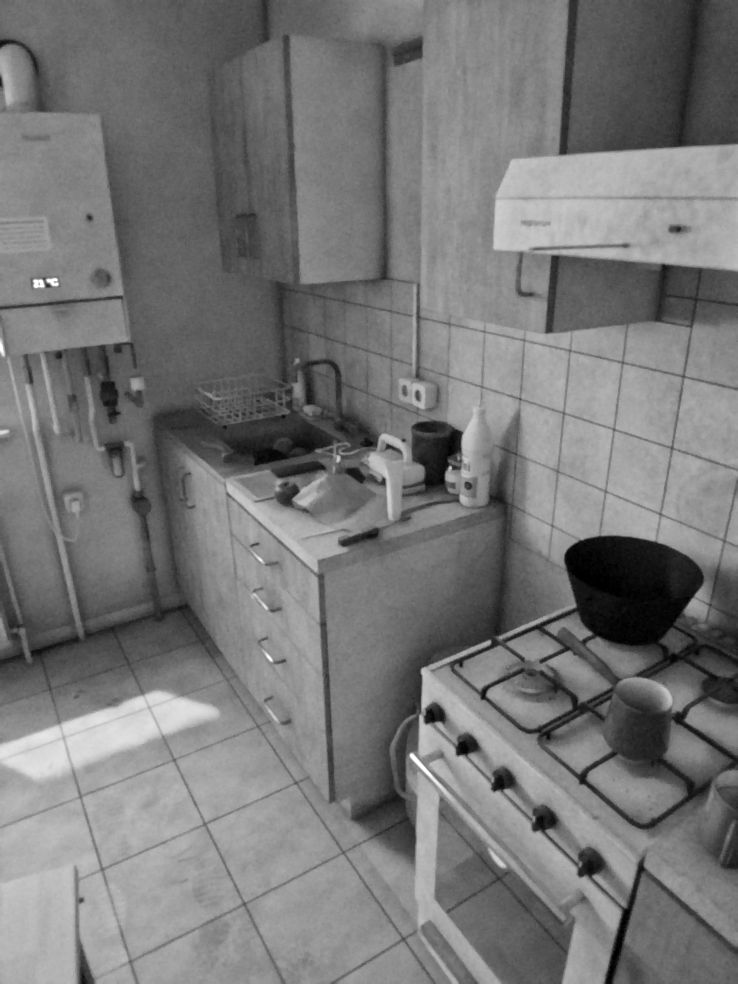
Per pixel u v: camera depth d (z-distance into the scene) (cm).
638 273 126.0
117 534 276.5
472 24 115.6
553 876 104.5
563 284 116.5
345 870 180.9
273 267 206.6
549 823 100.7
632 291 126.7
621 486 150.4
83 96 218.5
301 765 216.3
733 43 108.6
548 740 110.1
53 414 235.8
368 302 223.2
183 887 176.0
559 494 167.6
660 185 78.0
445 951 141.8
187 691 250.1
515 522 184.3
